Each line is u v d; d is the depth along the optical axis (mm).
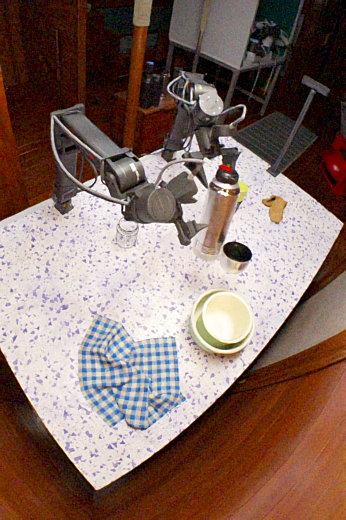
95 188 1090
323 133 3165
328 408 337
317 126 3287
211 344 651
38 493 401
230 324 718
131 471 794
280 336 1141
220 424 722
